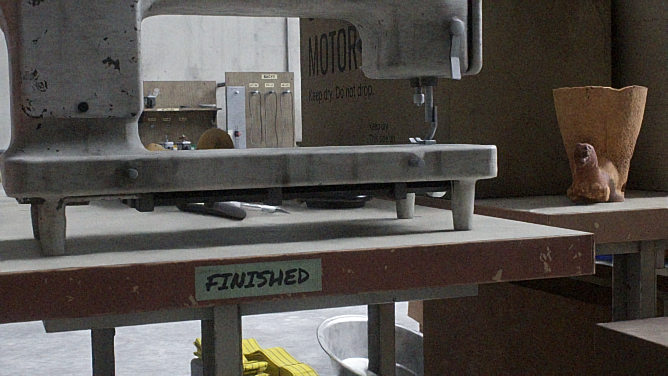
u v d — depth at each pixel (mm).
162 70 7812
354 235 933
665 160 1406
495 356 1658
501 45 1369
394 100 1508
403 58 962
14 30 820
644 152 1446
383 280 839
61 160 809
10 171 801
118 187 826
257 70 8098
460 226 956
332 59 1746
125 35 844
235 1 901
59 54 825
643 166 1454
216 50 7963
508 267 883
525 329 1569
